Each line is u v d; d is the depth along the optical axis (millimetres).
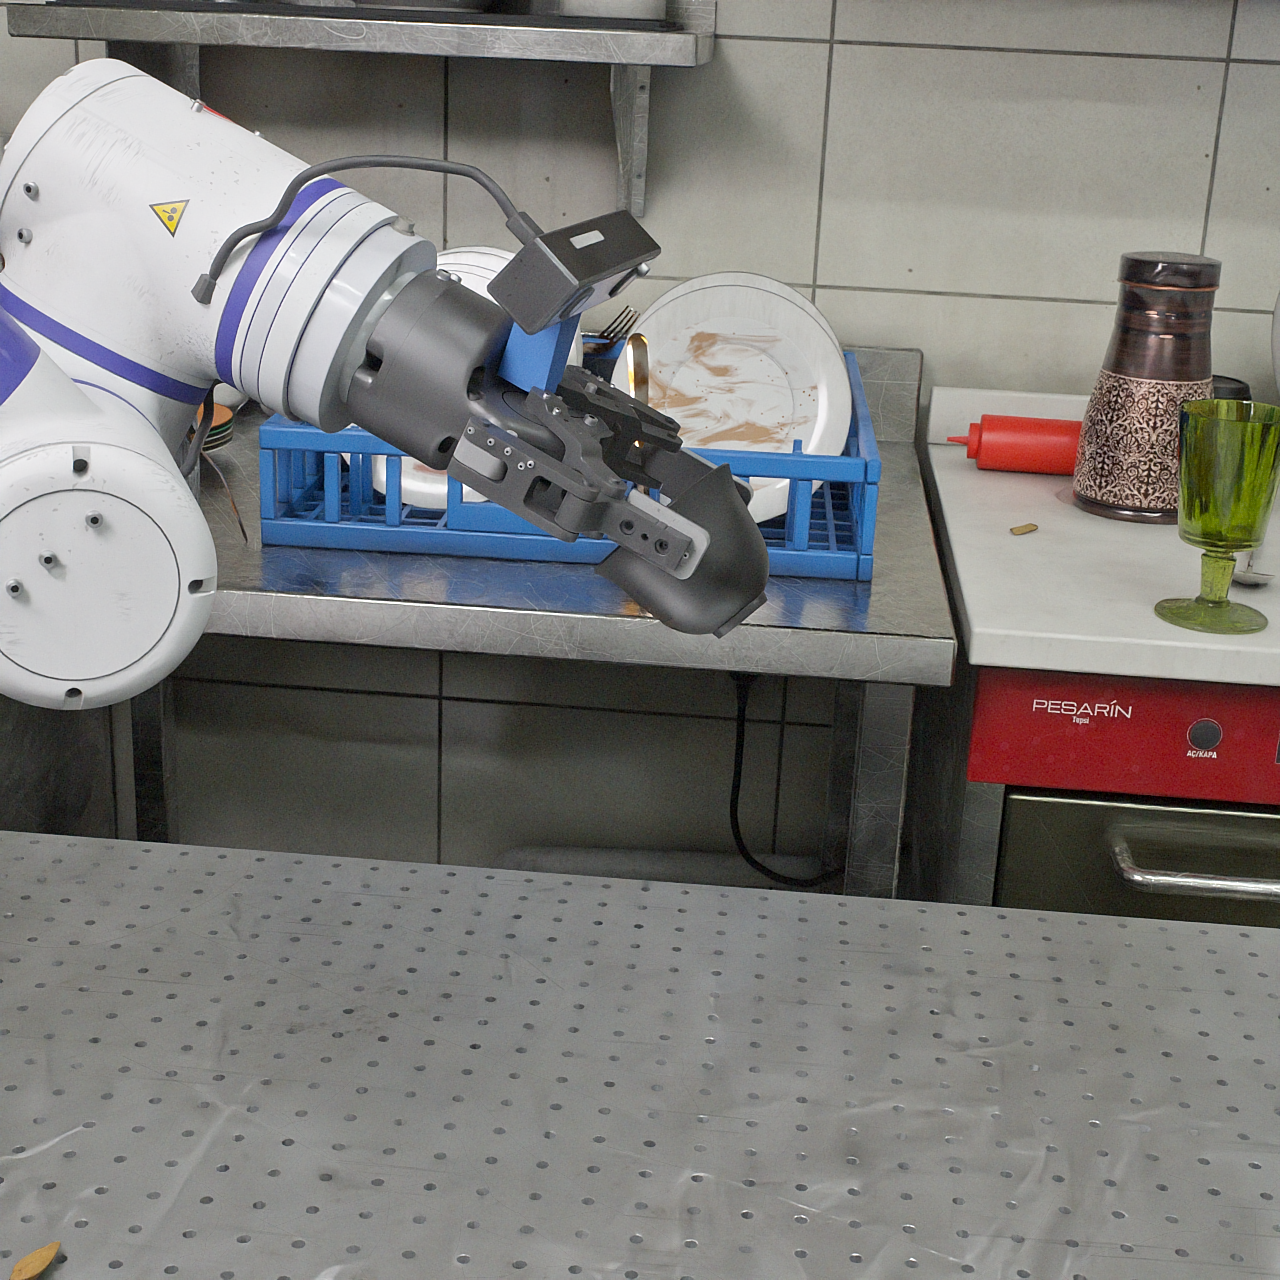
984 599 1462
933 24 1892
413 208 2000
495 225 1997
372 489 1616
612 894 1175
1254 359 1966
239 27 1694
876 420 1986
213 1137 908
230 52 1966
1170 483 1693
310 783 2225
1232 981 1101
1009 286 1966
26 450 639
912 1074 989
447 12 1719
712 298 1610
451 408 762
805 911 1164
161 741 2132
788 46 1912
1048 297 1966
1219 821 1453
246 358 772
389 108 1969
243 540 1530
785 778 2166
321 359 761
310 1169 887
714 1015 1040
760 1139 926
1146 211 1929
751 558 772
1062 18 1879
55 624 654
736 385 1617
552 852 2188
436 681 2169
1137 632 1399
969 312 1979
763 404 1616
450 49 1682
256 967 1068
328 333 757
